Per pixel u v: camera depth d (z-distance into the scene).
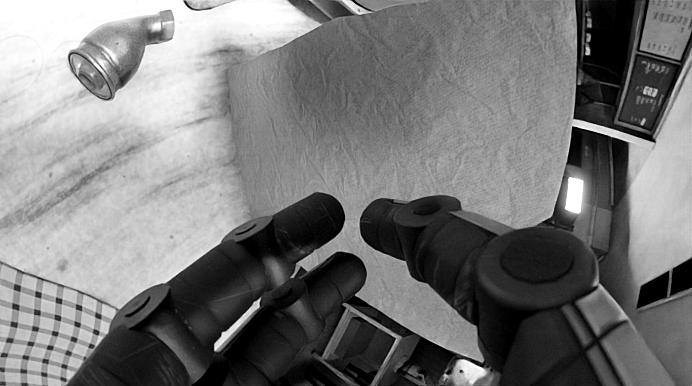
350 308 1.896
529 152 0.098
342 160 0.191
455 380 4.687
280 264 0.061
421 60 0.116
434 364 3.336
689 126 0.814
